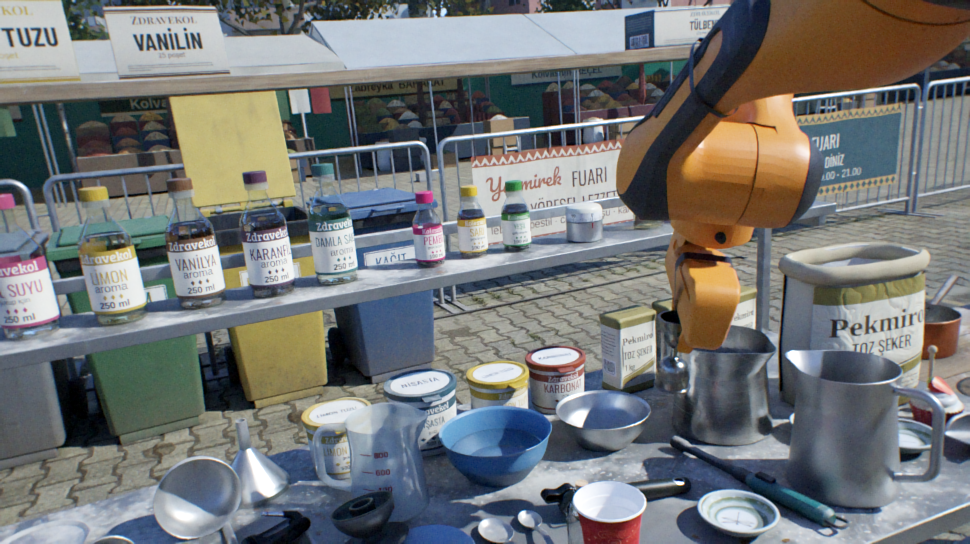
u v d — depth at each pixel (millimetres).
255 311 999
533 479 1094
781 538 918
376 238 1211
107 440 3318
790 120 695
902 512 955
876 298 1163
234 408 3541
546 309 4701
